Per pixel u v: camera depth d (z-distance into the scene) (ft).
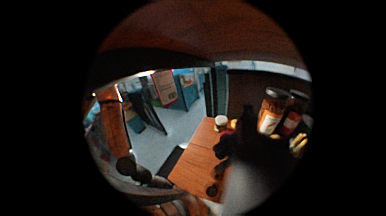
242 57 0.541
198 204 0.920
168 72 0.732
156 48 0.173
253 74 0.961
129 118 4.486
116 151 0.313
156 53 0.178
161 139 4.618
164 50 0.204
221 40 0.195
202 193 0.435
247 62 7.828
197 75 8.941
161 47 0.179
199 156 0.869
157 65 0.195
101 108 0.279
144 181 0.385
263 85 0.979
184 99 6.934
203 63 0.570
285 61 0.294
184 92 6.789
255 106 1.257
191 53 0.350
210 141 1.068
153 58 0.174
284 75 0.641
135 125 4.897
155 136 4.924
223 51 0.359
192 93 8.681
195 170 0.695
